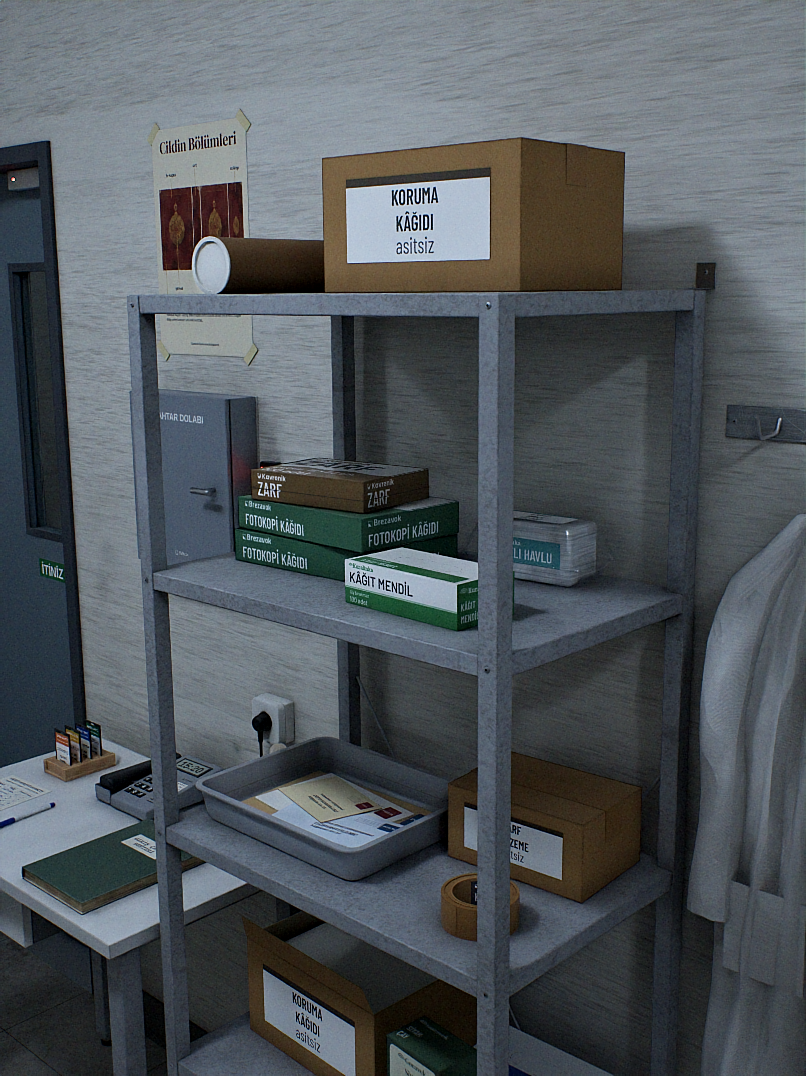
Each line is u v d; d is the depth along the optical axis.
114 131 2.603
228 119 2.343
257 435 2.419
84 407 2.842
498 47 1.889
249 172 2.327
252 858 1.883
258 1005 2.135
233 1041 2.132
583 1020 2.065
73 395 2.867
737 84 1.632
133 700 2.885
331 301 1.548
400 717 2.264
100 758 2.748
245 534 1.968
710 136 1.669
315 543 1.861
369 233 1.620
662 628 1.840
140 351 1.845
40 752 3.450
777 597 1.620
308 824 1.965
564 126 1.828
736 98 1.635
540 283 1.512
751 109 1.623
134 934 2.054
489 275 1.507
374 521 1.797
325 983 1.975
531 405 1.948
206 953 2.830
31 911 2.344
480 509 1.426
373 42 2.063
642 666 1.876
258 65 2.266
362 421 2.217
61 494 2.947
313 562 1.875
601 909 1.718
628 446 1.834
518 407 1.966
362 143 2.115
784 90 1.589
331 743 2.209
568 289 1.561
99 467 2.836
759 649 1.643
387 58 2.047
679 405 1.701
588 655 1.944
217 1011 2.835
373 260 1.623
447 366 2.057
